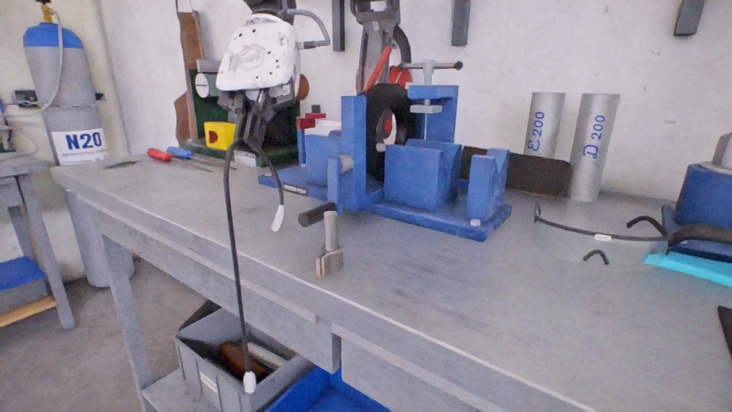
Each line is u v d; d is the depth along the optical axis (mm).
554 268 460
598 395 276
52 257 1606
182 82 1672
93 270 2011
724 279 423
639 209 668
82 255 2000
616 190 778
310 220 513
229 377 1170
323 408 1119
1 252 1850
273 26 483
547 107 709
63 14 1860
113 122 2132
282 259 479
